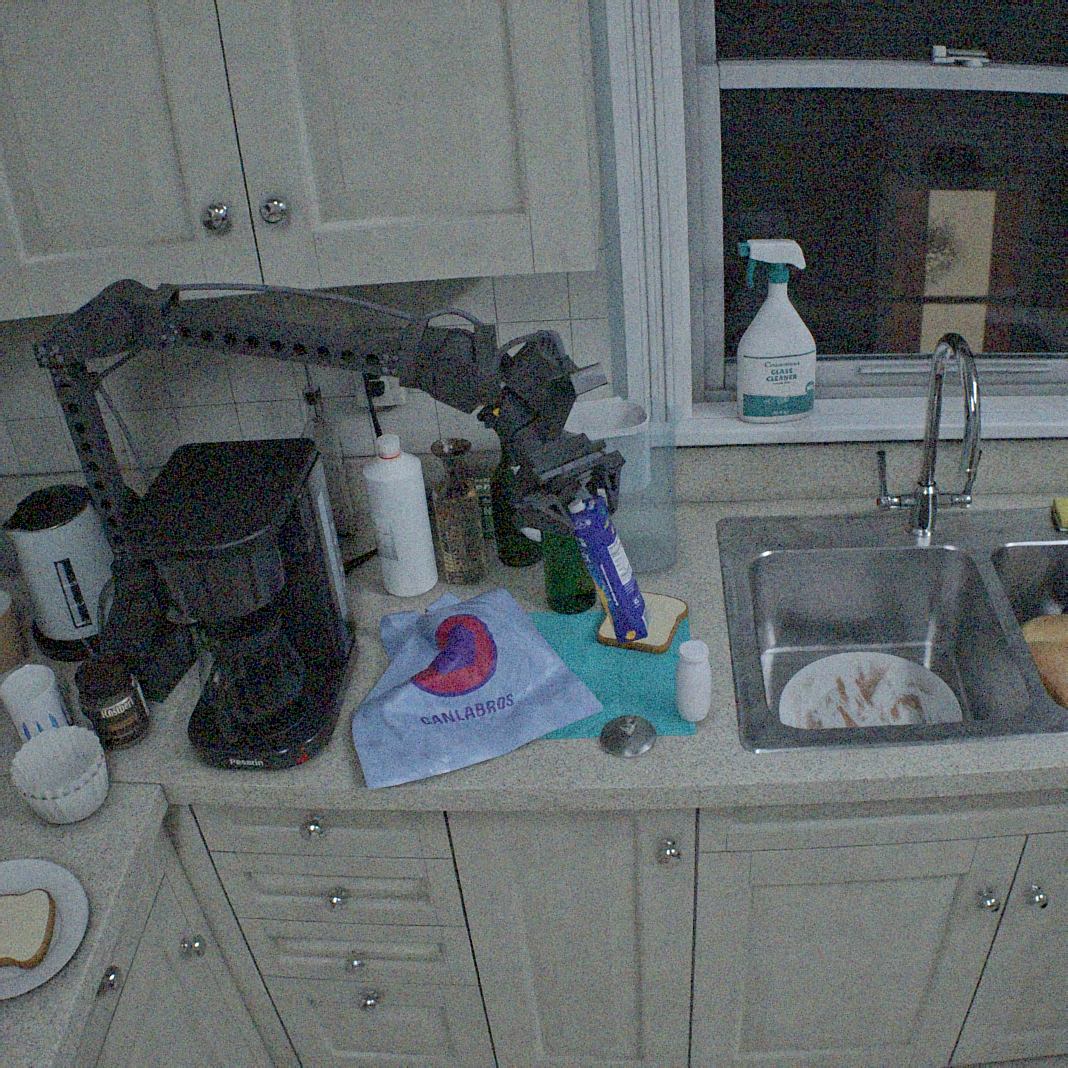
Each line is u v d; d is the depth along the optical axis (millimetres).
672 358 1684
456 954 1612
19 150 1241
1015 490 1757
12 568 1798
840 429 1697
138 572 1423
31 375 1777
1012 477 1745
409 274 1307
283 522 1255
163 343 1257
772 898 1502
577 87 1172
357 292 1668
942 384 1553
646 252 1593
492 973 1633
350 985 1682
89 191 1267
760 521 1750
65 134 1227
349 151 1228
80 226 1294
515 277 1639
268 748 1362
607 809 1336
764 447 1751
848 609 1721
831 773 1298
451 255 1290
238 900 1582
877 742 1326
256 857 1522
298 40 1165
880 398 1762
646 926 1545
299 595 1424
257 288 1251
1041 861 1435
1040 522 1682
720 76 1518
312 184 1257
